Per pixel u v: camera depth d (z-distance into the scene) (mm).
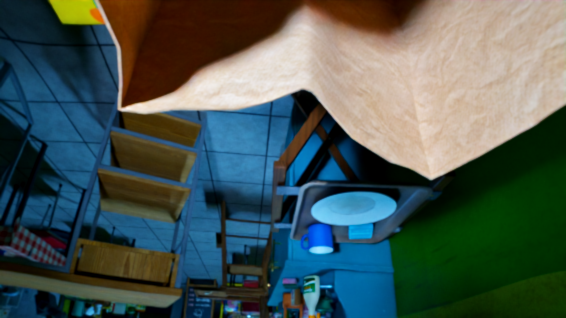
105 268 1318
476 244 793
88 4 433
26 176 2517
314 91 125
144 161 1770
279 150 2056
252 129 1874
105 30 1285
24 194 1908
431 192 781
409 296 1133
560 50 110
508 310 652
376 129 155
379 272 1279
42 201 2979
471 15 145
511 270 656
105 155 2200
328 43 150
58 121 1858
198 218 3196
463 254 846
